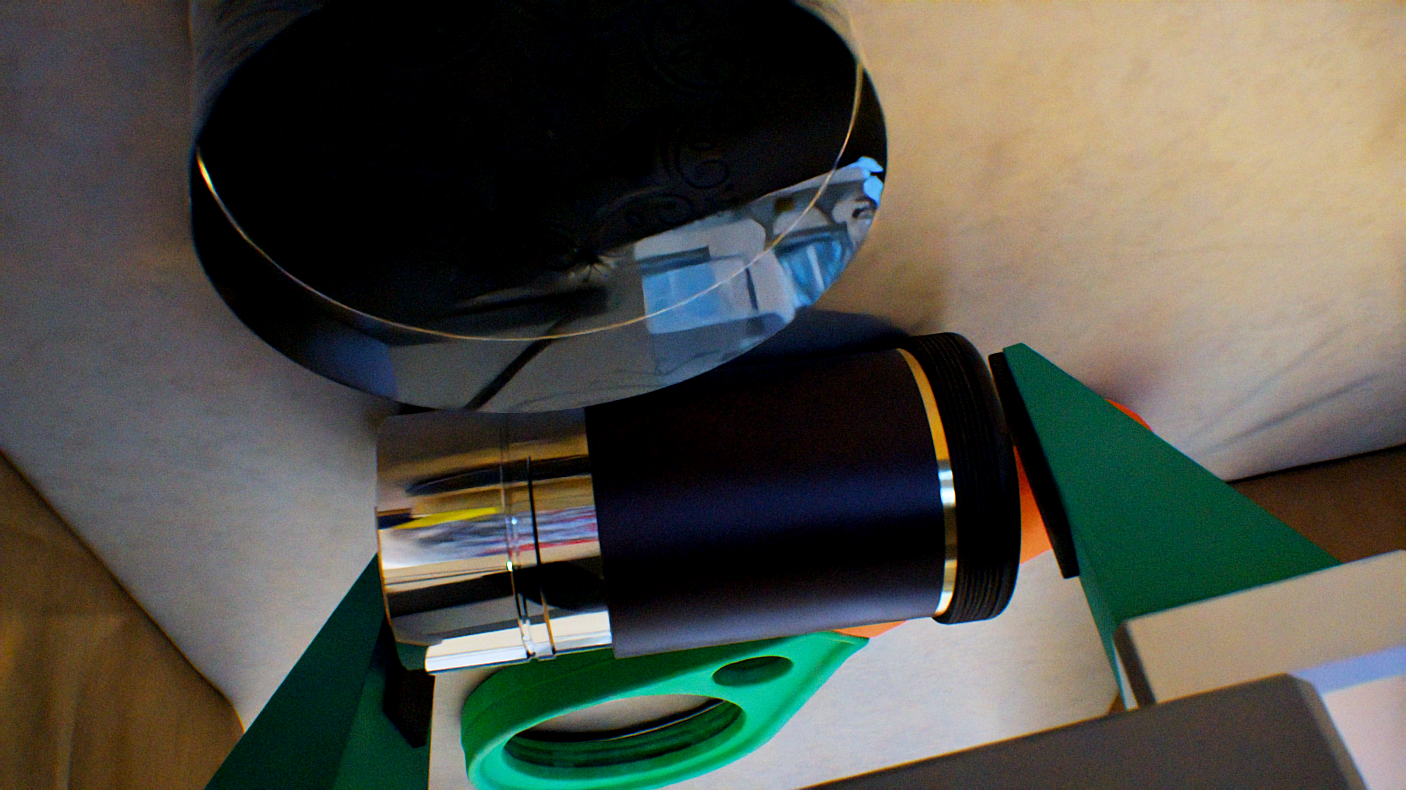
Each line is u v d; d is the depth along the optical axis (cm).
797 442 14.6
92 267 13.1
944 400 14.8
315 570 19.4
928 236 15.1
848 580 14.7
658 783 27.6
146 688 18.8
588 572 14.5
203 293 13.8
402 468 14.6
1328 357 19.3
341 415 16.1
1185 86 13.7
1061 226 15.4
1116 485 13.6
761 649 21.7
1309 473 22.3
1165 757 9.3
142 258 13.2
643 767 27.3
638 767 27.3
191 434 15.9
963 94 13.2
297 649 21.7
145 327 14.1
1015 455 19.1
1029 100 13.5
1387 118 14.7
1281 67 13.7
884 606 15.1
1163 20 12.8
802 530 14.5
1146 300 17.1
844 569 14.7
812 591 14.8
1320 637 10.8
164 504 17.2
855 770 34.0
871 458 14.6
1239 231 16.1
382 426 15.2
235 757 14.9
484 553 14.3
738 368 15.8
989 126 13.7
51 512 16.5
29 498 15.8
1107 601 12.3
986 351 17.5
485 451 14.7
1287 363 19.2
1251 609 11.2
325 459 16.9
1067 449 14.3
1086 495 13.6
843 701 29.0
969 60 12.8
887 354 15.8
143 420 15.5
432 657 14.8
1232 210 15.7
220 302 13.9
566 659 23.0
